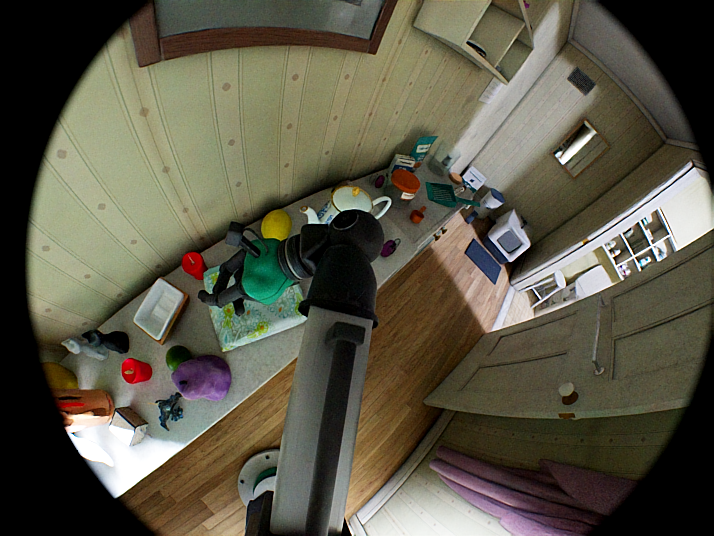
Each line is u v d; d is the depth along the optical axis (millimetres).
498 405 690
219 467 629
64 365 146
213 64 167
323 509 72
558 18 454
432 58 436
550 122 1374
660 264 433
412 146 874
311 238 237
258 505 516
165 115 171
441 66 489
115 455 136
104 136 112
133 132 146
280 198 547
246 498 566
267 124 330
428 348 1374
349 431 137
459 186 1000
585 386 424
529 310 1953
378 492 805
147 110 143
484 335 1541
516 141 1735
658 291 381
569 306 918
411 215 722
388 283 1508
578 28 552
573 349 624
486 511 374
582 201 1527
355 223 226
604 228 1077
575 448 367
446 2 220
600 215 1205
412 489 718
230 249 457
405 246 648
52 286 115
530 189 1908
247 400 874
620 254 1192
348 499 752
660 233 792
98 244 184
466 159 1947
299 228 551
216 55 159
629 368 321
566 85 1051
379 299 1425
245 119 286
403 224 719
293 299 420
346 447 129
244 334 352
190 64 143
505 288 1953
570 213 1687
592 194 1411
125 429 163
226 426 762
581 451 339
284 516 84
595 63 731
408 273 1608
